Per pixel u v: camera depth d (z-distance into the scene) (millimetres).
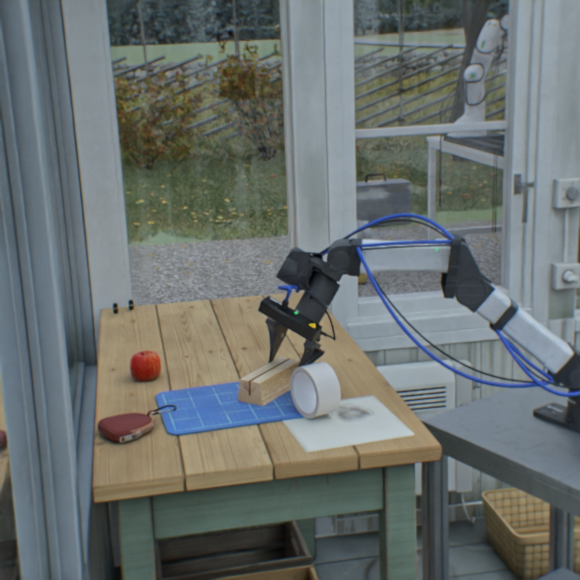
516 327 1804
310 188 2553
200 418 1729
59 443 1434
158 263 6405
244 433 1664
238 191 9116
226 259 6451
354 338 2677
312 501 1617
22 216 1331
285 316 1734
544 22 2565
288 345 2135
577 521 2826
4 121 1297
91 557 1839
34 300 1370
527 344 1811
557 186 2658
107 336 2254
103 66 2378
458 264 1754
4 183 1316
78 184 2435
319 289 1814
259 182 9721
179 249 6822
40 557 1456
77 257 2478
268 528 2615
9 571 2711
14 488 1437
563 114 2641
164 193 9171
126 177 10412
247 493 1590
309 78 2482
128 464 1562
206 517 1586
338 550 2740
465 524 2862
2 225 1329
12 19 1282
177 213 8054
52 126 2376
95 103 2395
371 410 1744
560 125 2647
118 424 1668
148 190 9422
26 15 1324
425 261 1786
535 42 2585
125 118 10668
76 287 2482
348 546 2759
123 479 1509
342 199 2573
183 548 2575
